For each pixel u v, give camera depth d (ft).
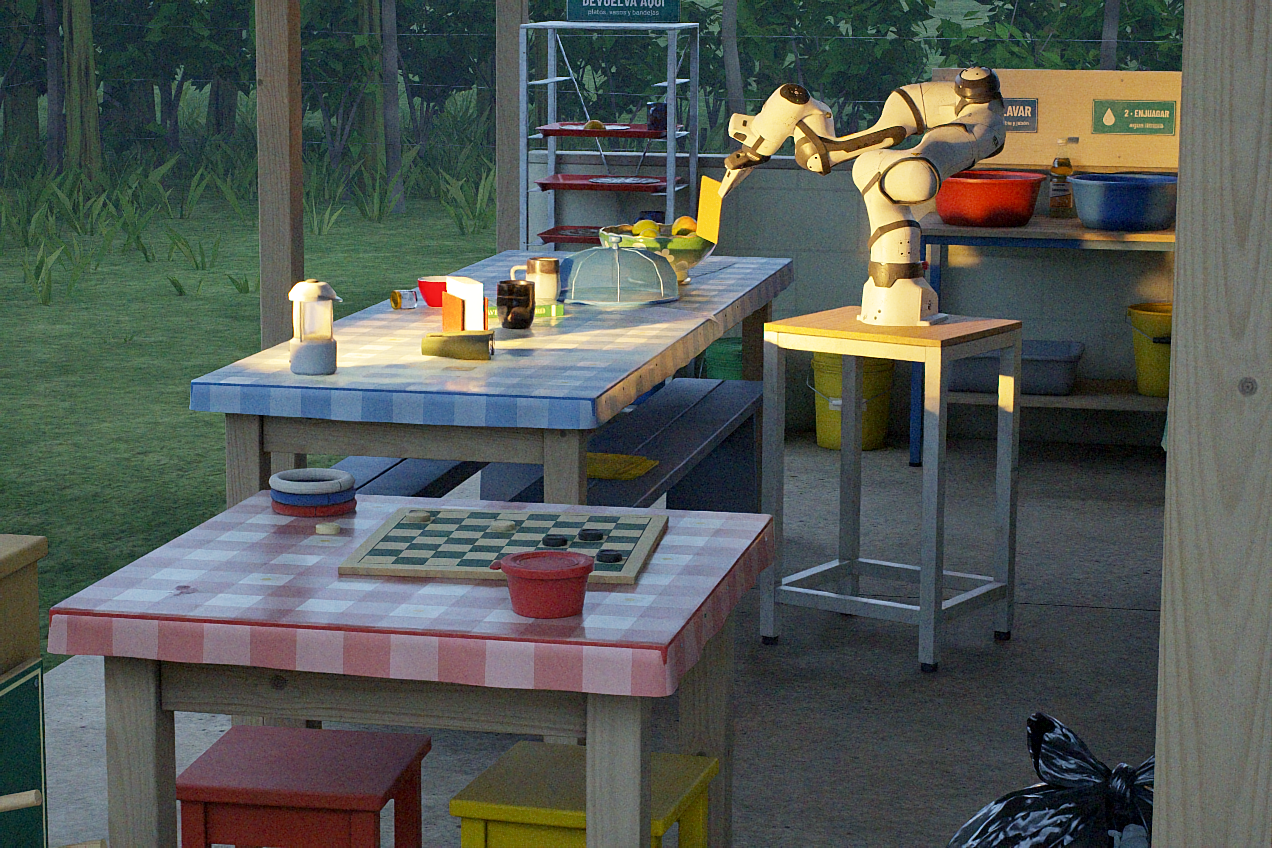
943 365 19.739
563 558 11.562
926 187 20.063
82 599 11.660
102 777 17.457
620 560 12.267
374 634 11.228
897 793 17.233
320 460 28.724
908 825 16.607
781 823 16.629
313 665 11.289
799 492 26.700
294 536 12.924
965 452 28.869
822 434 29.055
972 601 20.510
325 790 12.321
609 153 30.110
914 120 21.165
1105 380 29.041
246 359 18.395
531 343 19.217
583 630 11.189
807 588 21.185
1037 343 28.900
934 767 17.784
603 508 13.611
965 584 21.169
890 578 21.537
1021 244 27.494
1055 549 24.246
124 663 11.717
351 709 11.597
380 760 12.778
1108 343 29.214
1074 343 28.802
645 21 29.578
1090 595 22.533
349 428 17.628
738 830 16.493
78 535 25.025
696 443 21.142
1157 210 27.363
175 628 11.403
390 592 11.822
